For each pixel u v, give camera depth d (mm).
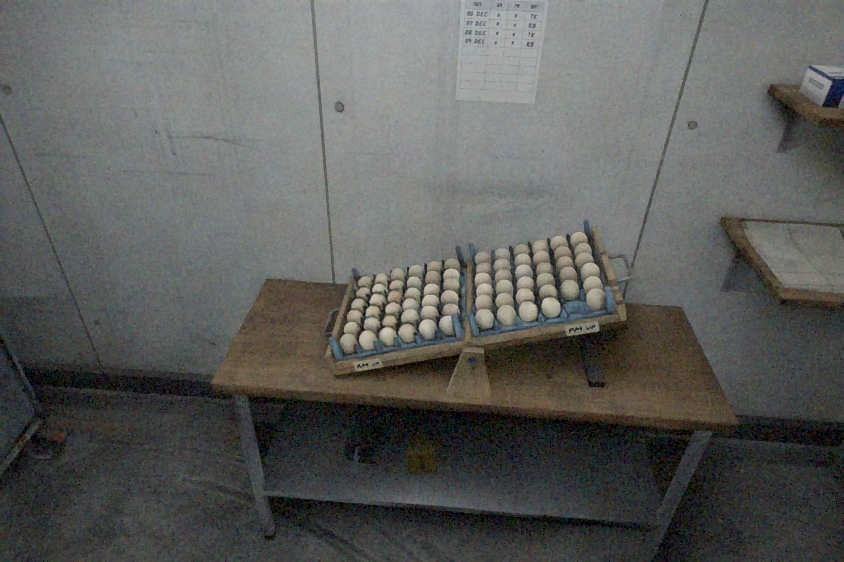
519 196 1576
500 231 1644
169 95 1491
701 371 1456
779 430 1956
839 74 1207
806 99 1257
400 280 1513
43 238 1786
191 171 1612
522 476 1722
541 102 1426
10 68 1484
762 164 1471
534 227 1628
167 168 1613
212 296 1865
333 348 1344
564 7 1300
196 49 1419
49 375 2090
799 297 1254
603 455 1794
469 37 1351
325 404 1940
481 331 1290
